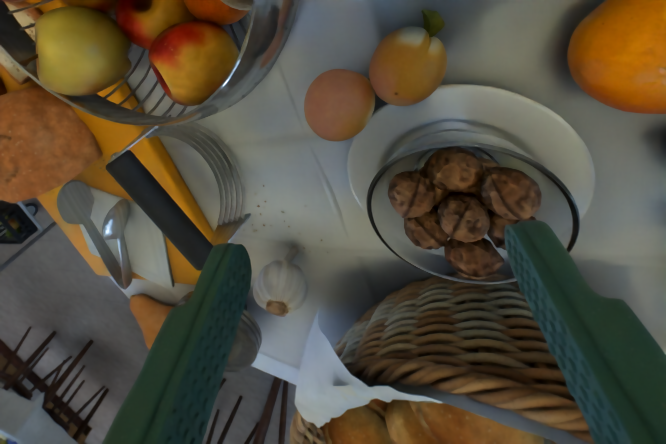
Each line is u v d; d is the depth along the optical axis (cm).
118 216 40.7
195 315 10.1
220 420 310.3
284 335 50.1
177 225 28.7
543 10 21.0
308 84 29.1
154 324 53.2
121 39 24.8
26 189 35.3
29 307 351.1
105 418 472.1
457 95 23.3
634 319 7.2
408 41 20.9
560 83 22.5
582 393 7.1
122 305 263.9
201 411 9.1
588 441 16.5
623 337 6.9
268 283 32.6
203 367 9.5
